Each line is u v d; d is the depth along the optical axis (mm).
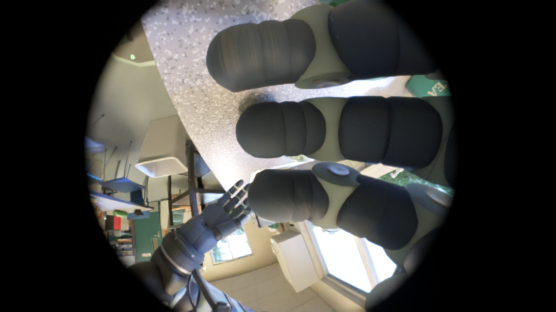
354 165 555
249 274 2292
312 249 1196
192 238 116
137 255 1680
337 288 749
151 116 832
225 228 155
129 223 2248
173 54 58
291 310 916
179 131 941
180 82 78
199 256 107
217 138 158
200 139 146
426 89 136
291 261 1114
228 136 163
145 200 901
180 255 90
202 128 132
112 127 664
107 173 1027
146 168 758
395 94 206
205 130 137
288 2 52
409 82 164
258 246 2869
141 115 767
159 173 875
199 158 1390
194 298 91
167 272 76
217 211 183
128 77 486
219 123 137
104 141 697
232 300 138
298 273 1039
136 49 299
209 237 130
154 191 2111
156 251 94
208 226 148
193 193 990
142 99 670
